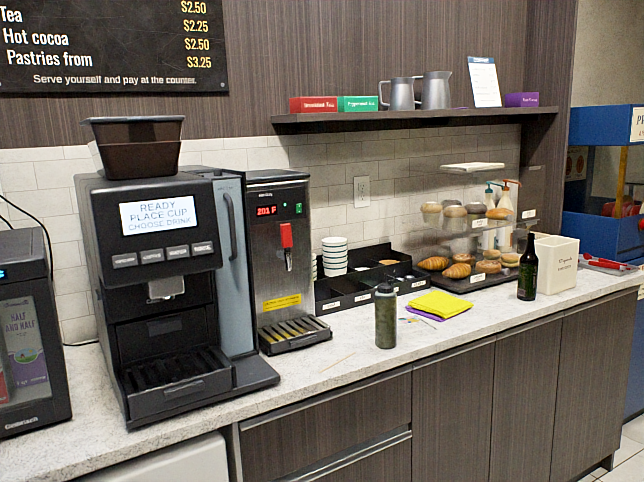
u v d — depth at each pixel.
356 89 1.735
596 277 1.794
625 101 2.598
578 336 1.717
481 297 1.640
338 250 1.672
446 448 1.467
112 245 0.913
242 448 1.106
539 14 2.034
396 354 1.262
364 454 1.295
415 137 1.900
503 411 1.577
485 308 1.544
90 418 1.033
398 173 1.891
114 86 1.337
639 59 2.591
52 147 1.295
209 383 1.031
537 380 1.641
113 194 0.909
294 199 1.341
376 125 1.806
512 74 2.111
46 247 1.331
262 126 1.584
